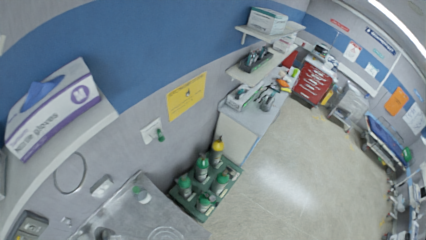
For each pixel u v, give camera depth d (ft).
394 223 4.236
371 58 6.640
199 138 4.619
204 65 2.670
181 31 1.744
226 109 4.386
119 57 1.255
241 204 5.432
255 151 7.152
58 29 0.558
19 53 0.312
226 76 3.737
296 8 5.570
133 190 2.062
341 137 8.969
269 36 2.617
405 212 3.727
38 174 0.411
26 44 0.344
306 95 9.698
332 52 8.541
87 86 0.700
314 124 9.241
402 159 5.833
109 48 1.099
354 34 6.669
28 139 0.404
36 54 0.477
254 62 3.752
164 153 3.239
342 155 7.877
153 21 1.323
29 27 0.297
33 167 0.414
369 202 5.703
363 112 7.640
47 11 0.374
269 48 5.159
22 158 0.365
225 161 5.448
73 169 1.278
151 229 2.188
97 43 0.960
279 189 6.037
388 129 7.736
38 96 0.476
